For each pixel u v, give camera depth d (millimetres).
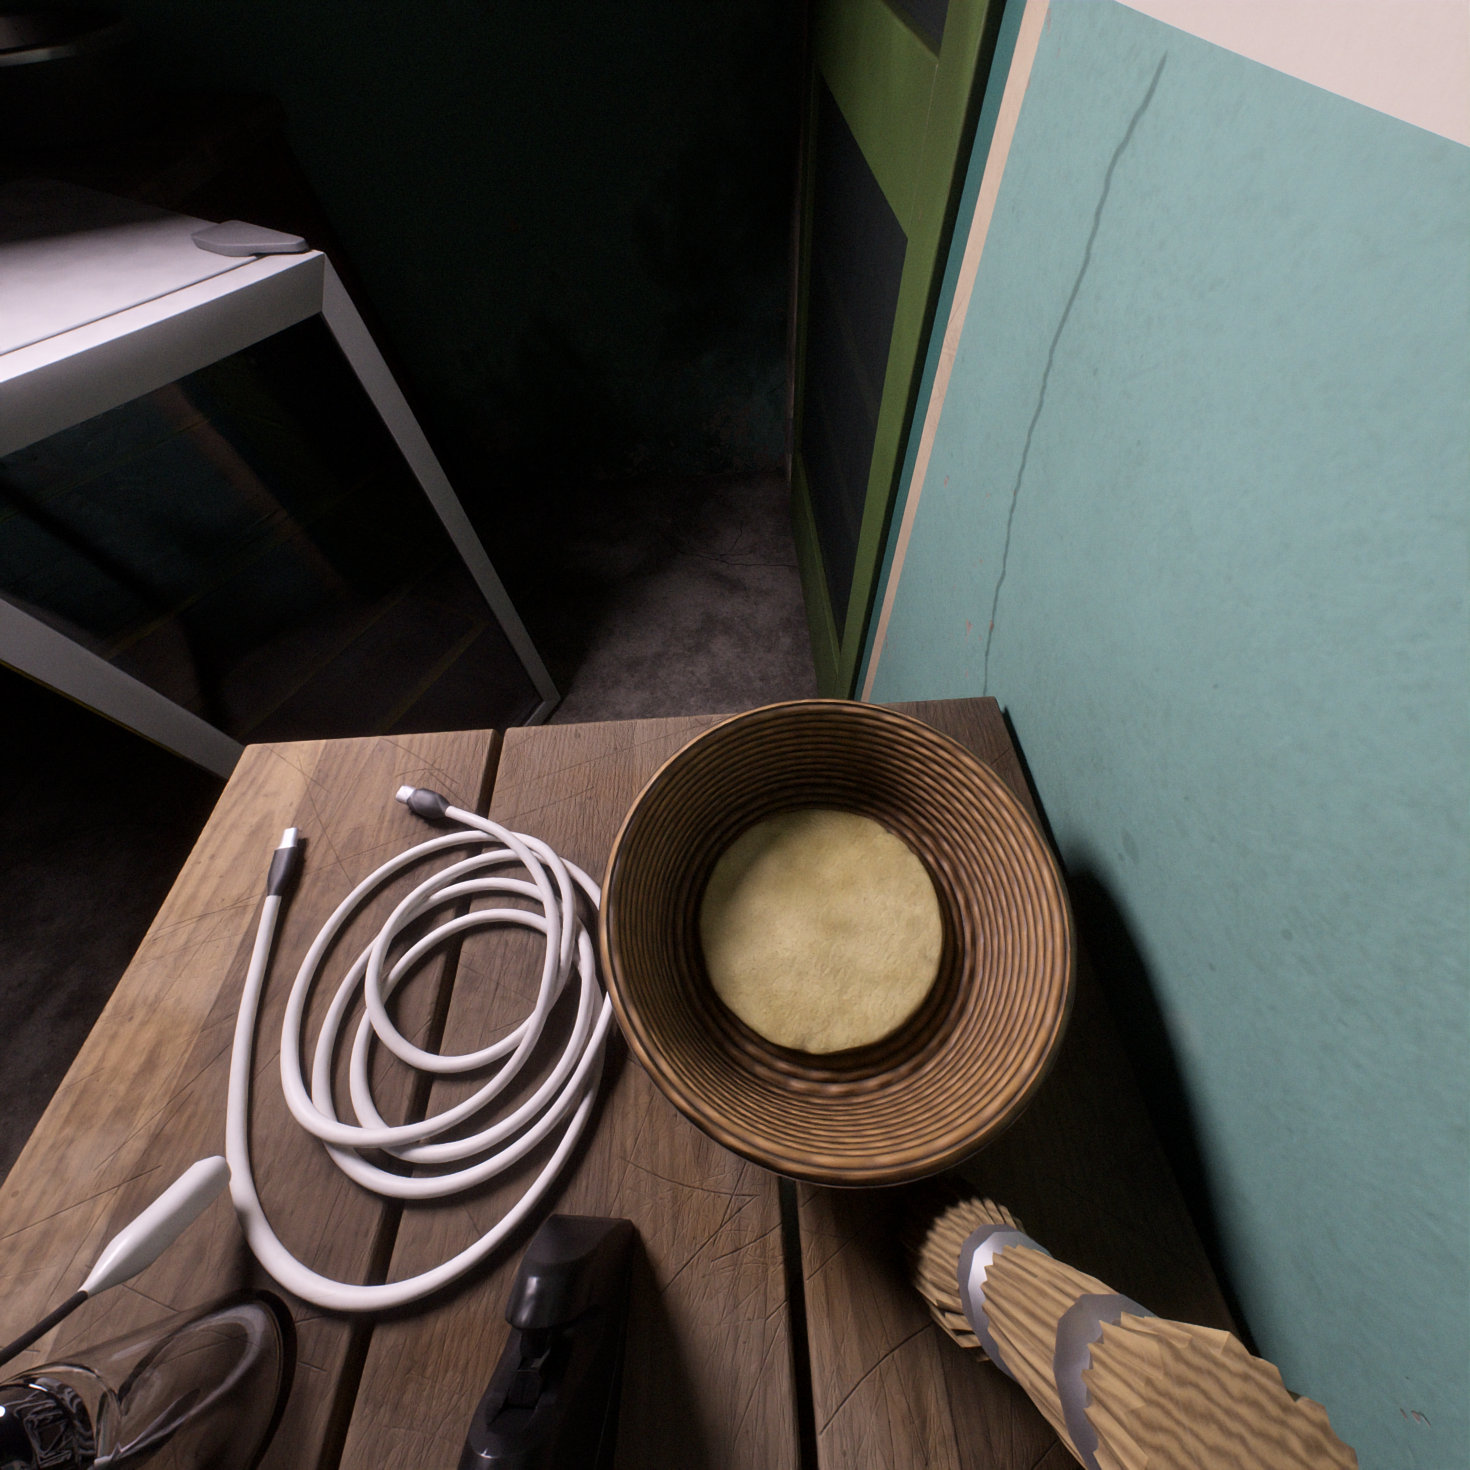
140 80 961
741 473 1824
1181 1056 251
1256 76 196
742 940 291
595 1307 207
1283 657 191
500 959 302
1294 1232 208
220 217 1007
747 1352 223
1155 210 237
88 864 1156
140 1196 255
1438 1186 164
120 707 612
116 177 869
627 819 278
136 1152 264
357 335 686
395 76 1118
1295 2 184
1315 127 178
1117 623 272
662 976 275
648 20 1077
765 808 341
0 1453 151
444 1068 270
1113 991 294
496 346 1486
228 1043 285
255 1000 291
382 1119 266
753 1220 243
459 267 1348
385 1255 248
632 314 1444
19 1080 962
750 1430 213
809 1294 231
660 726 381
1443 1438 169
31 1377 173
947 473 470
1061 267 300
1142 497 250
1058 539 316
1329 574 176
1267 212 192
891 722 308
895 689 676
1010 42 353
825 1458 210
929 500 517
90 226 661
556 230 1302
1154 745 253
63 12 992
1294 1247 208
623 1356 221
